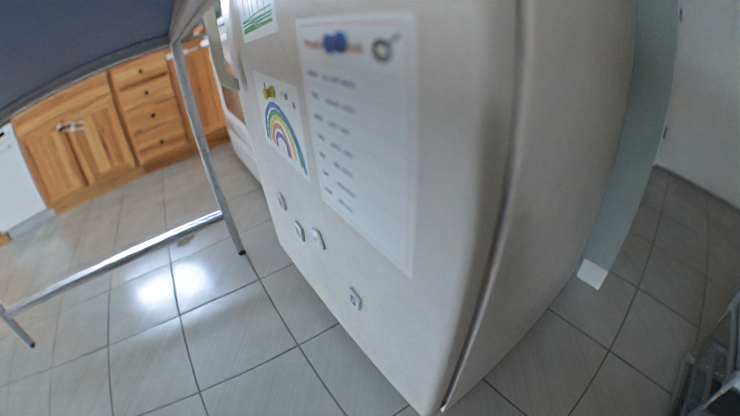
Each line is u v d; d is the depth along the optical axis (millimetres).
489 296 341
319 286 781
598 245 786
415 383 470
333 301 717
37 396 526
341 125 353
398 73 238
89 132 1630
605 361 592
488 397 617
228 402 666
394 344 480
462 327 333
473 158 210
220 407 651
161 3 295
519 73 209
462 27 169
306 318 913
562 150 305
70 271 1142
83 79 1460
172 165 2153
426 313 347
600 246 780
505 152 222
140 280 1092
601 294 789
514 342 664
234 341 846
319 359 784
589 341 665
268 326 893
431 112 225
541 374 630
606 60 324
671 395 399
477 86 182
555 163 304
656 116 509
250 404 665
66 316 886
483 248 266
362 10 241
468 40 170
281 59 435
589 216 617
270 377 738
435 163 244
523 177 260
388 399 662
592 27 257
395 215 326
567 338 698
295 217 710
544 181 301
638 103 545
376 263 416
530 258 387
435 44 194
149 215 1545
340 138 368
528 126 230
